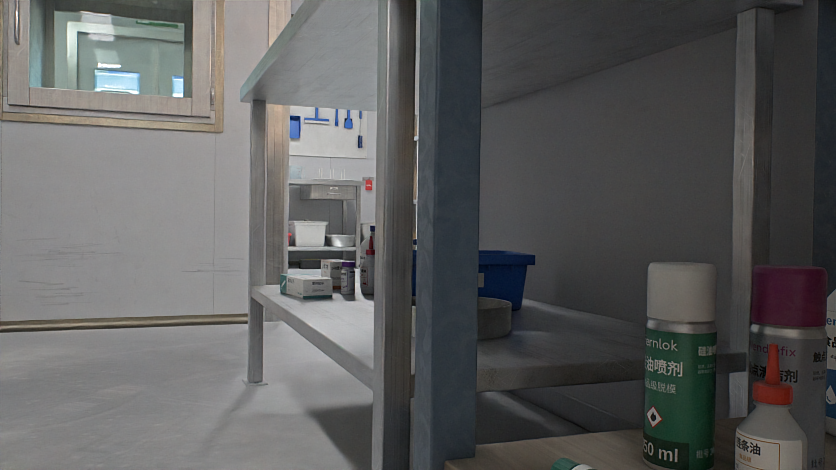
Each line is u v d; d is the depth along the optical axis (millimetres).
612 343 1115
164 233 2976
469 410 717
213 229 3045
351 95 1854
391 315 856
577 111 1612
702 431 673
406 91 857
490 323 1133
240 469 1295
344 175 6786
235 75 3065
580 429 1577
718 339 1209
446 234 704
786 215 1083
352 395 1850
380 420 857
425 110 724
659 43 1270
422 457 723
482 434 1529
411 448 1429
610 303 1491
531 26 1172
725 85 1199
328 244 6555
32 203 2802
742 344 1065
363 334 1166
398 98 854
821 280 651
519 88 1721
